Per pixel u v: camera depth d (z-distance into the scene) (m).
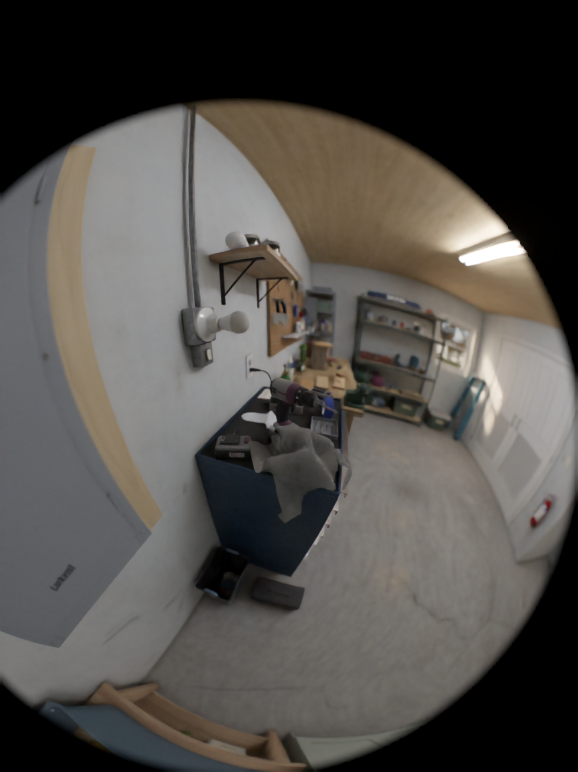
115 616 0.346
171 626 0.661
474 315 1.065
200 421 0.627
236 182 0.311
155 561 0.523
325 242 1.315
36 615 0.088
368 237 0.906
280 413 0.606
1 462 0.095
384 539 1.124
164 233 0.260
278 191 0.540
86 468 0.206
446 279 0.883
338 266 2.000
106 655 0.264
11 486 0.106
